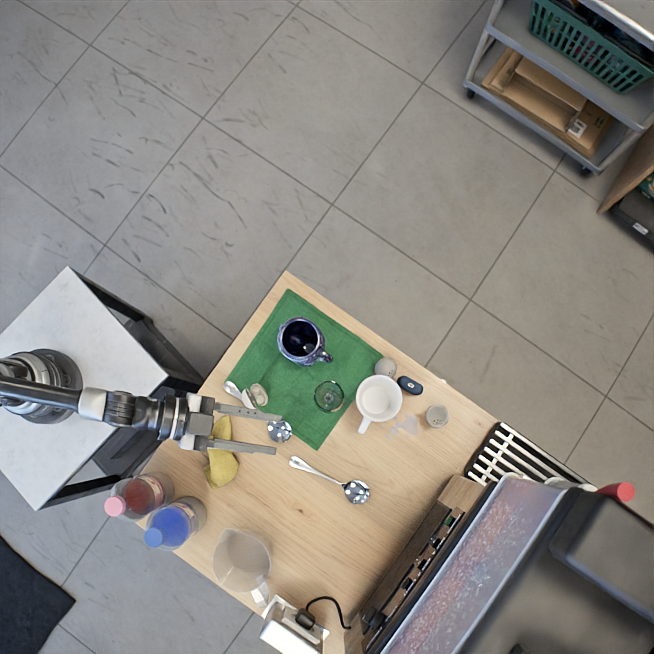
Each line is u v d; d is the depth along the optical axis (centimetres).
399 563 121.7
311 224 236.0
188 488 134.4
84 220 236.1
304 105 243.0
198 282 232.7
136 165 239.3
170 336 229.8
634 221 222.5
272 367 138.0
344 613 130.7
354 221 236.2
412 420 136.7
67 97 243.7
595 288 232.9
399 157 240.0
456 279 233.2
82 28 248.5
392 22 248.7
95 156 239.9
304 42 247.1
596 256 234.7
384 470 135.1
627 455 223.9
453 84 244.7
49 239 235.0
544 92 225.4
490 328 230.6
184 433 94.7
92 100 243.5
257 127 241.6
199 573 217.6
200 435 95.7
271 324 139.5
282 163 239.5
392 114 242.6
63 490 161.9
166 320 230.7
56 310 153.6
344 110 242.8
